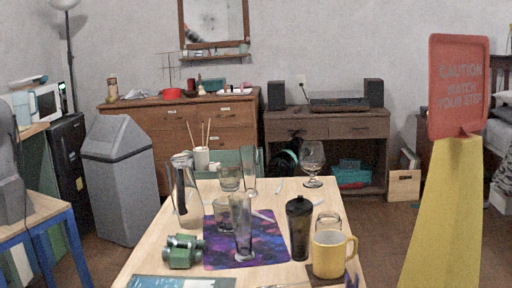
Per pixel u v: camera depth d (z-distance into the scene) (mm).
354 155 3339
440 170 968
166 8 3084
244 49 3065
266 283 925
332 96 3125
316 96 3236
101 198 2504
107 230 2578
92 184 2510
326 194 1410
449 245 946
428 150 2919
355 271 946
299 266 988
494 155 2749
